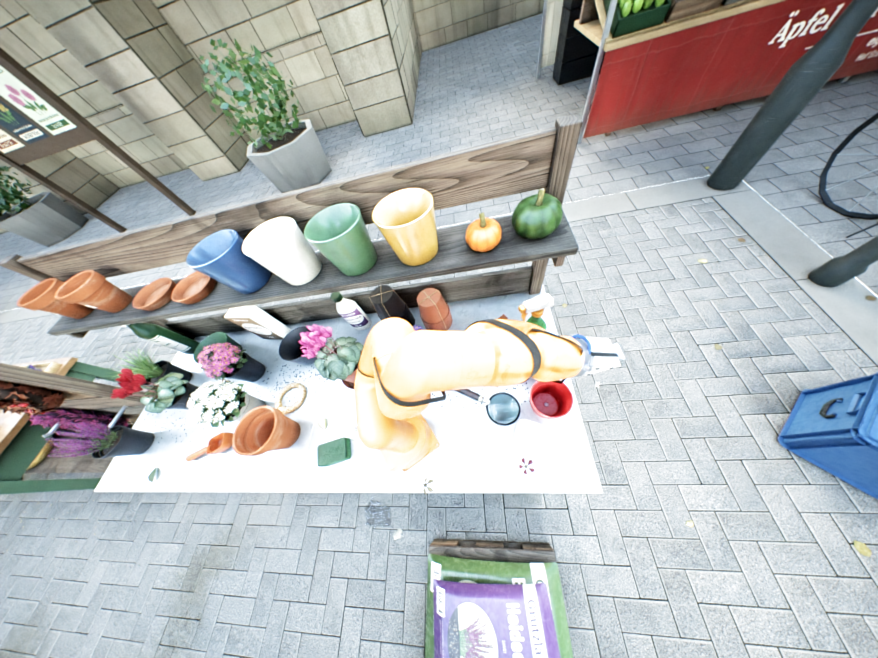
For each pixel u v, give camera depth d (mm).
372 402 484
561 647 866
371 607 1191
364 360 446
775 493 1097
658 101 2396
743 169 1859
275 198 559
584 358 379
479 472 631
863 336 1319
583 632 1015
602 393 1445
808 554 993
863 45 2091
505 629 833
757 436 1207
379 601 1195
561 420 651
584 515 1195
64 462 1751
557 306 1795
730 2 1914
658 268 1777
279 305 940
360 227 511
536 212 475
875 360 1257
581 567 1112
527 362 313
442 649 856
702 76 2245
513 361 303
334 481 694
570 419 647
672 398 1364
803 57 1434
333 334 969
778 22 1974
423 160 499
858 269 1357
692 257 1764
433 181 530
